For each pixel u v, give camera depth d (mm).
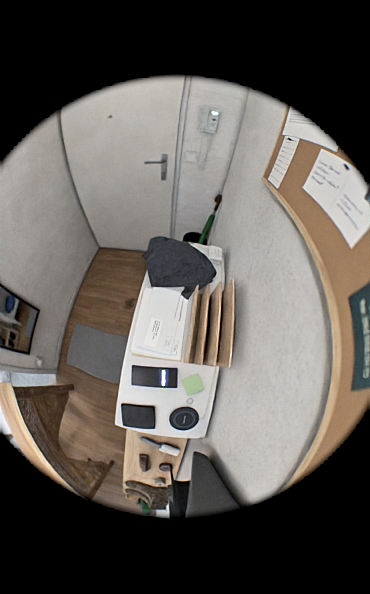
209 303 521
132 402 366
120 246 1561
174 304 511
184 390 399
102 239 1462
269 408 159
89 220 1183
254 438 144
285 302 210
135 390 386
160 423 341
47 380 887
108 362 1094
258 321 296
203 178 764
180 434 325
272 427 124
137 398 375
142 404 367
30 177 275
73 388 912
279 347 200
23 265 551
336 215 68
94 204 998
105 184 812
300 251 173
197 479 110
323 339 107
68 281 1158
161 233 1319
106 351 1132
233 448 176
